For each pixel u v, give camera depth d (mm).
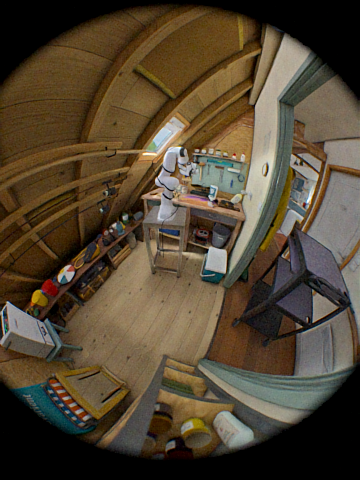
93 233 1755
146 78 198
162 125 604
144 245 1991
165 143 1043
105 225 1718
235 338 729
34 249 460
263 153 665
